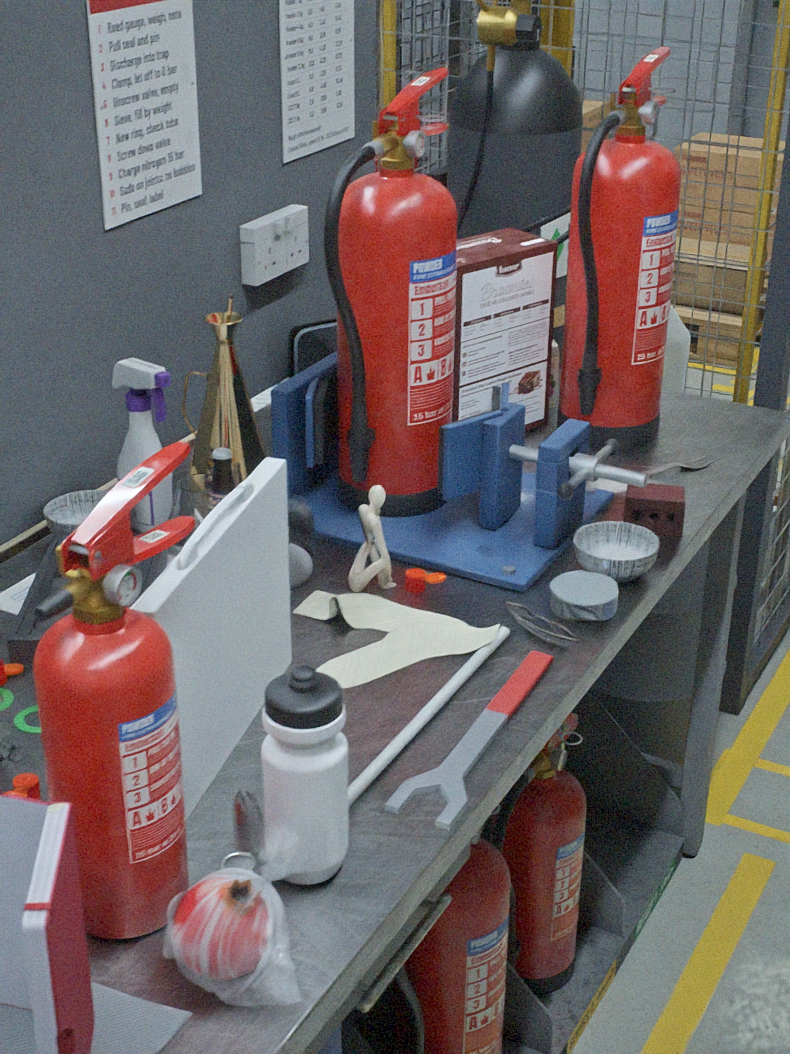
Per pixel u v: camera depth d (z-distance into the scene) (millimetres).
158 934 1270
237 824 1356
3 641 1693
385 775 1474
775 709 3114
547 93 2463
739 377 2814
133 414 1880
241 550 1456
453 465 1863
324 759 1269
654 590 1832
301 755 1267
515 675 1622
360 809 1426
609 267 2078
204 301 2128
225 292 2170
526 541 1901
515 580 1808
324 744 1270
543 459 1834
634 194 2028
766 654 3217
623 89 2029
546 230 2549
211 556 1380
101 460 1998
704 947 2480
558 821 2169
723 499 2047
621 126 2051
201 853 1365
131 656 1158
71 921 1073
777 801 2836
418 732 1541
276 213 2230
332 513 1966
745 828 2762
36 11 1705
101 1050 1153
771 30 5669
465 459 1873
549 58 2496
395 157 1809
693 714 2551
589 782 2706
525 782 2128
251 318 2247
